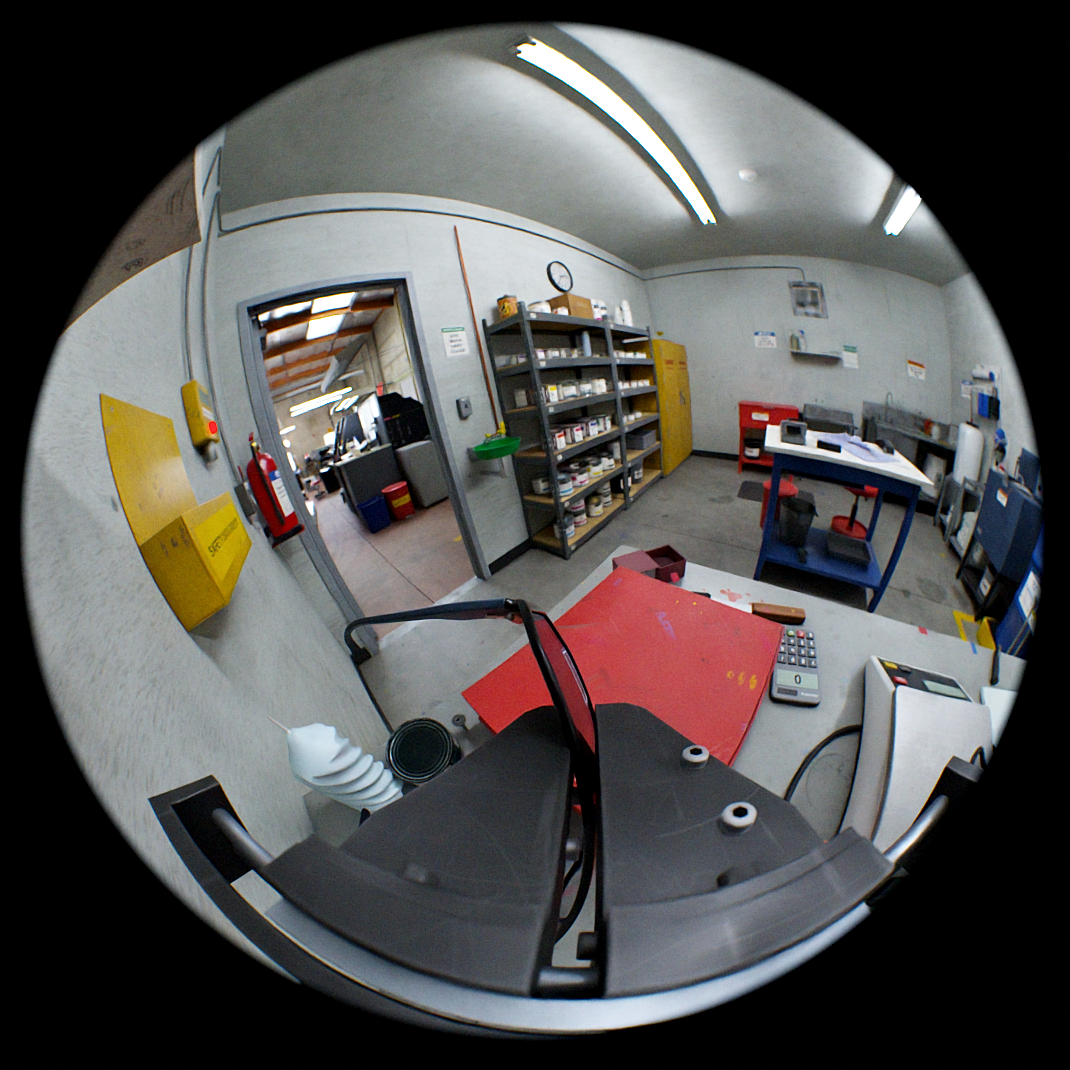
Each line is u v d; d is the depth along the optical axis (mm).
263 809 116
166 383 211
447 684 1354
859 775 84
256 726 224
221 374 690
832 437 1123
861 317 1194
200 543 207
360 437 4345
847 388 1818
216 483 489
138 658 72
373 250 978
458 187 971
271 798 142
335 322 7436
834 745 141
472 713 321
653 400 2938
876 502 1034
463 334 1566
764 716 219
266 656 405
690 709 214
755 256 1761
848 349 1561
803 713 196
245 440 884
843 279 1089
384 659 1555
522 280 1736
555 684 66
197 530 206
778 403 2639
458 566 2392
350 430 4185
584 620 353
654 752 51
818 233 754
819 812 89
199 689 151
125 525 101
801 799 115
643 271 2885
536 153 713
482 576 2153
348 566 2780
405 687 1354
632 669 273
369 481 3563
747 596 388
